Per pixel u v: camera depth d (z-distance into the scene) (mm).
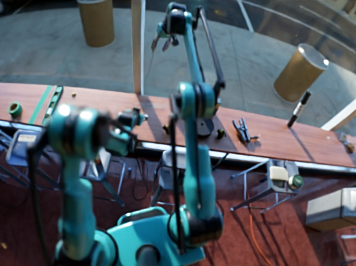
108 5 2440
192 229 463
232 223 1963
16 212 1599
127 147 654
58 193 1813
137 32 870
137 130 1124
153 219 660
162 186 1299
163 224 657
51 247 1530
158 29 743
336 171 2358
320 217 1822
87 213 382
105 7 2417
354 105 1173
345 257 1848
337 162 1261
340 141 1381
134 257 584
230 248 1826
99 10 2389
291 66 2634
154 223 654
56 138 299
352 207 1460
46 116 1069
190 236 466
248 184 2215
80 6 2289
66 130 295
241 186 2190
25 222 1578
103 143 339
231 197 2108
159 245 618
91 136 314
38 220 326
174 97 480
